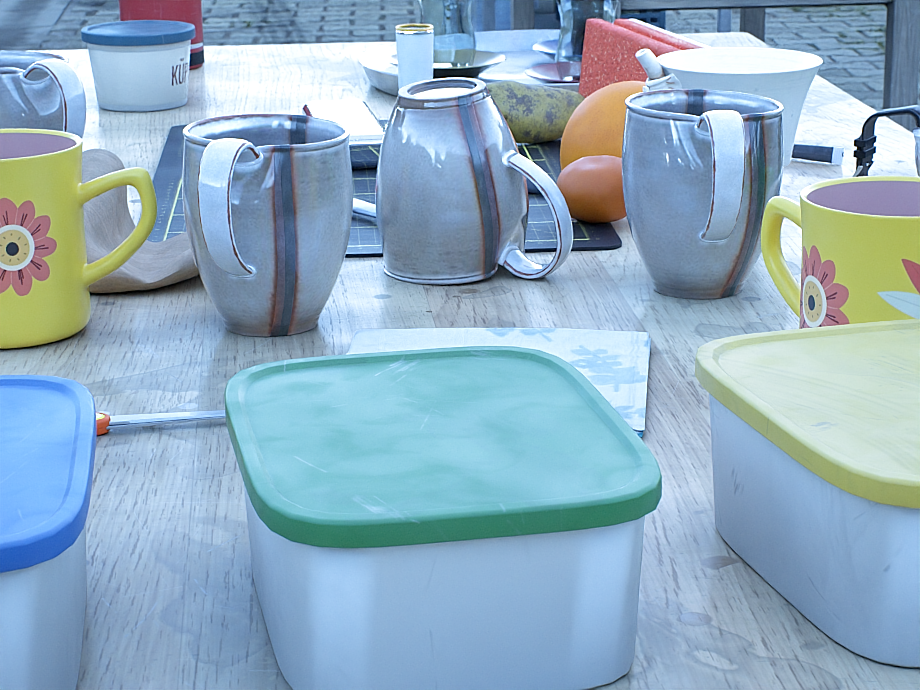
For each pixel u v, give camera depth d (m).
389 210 1.210
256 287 1.092
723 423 0.808
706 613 0.761
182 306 1.175
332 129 1.130
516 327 1.125
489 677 0.689
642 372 1.030
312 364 0.823
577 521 0.671
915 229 0.916
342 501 0.679
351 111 1.603
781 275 1.019
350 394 0.788
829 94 1.812
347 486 0.693
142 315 1.158
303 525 0.662
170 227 1.350
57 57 1.380
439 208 1.193
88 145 1.632
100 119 1.740
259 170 1.074
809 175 1.491
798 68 1.254
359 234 1.325
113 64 1.757
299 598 0.682
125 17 1.970
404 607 0.675
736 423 0.793
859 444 0.727
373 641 0.678
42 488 0.695
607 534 0.683
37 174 1.073
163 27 1.798
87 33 1.761
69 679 0.692
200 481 0.901
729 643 0.736
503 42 2.045
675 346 1.087
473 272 1.208
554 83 1.789
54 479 0.703
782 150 1.163
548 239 1.306
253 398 0.785
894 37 3.780
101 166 1.254
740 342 0.844
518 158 1.205
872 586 0.711
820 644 0.735
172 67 1.769
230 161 1.045
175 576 0.801
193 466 0.920
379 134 1.513
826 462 0.711
